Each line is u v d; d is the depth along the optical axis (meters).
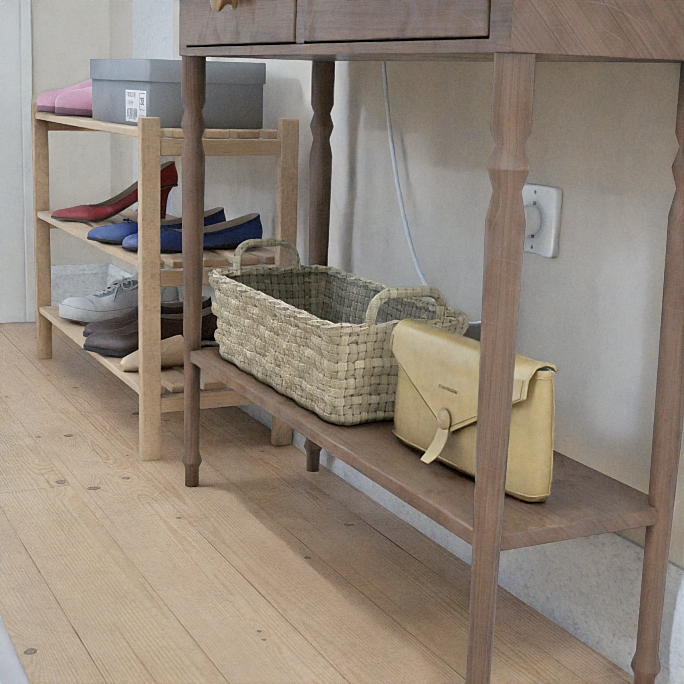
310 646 1.367
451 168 1.622
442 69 1.625
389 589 1.528
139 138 1.895
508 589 1.532
